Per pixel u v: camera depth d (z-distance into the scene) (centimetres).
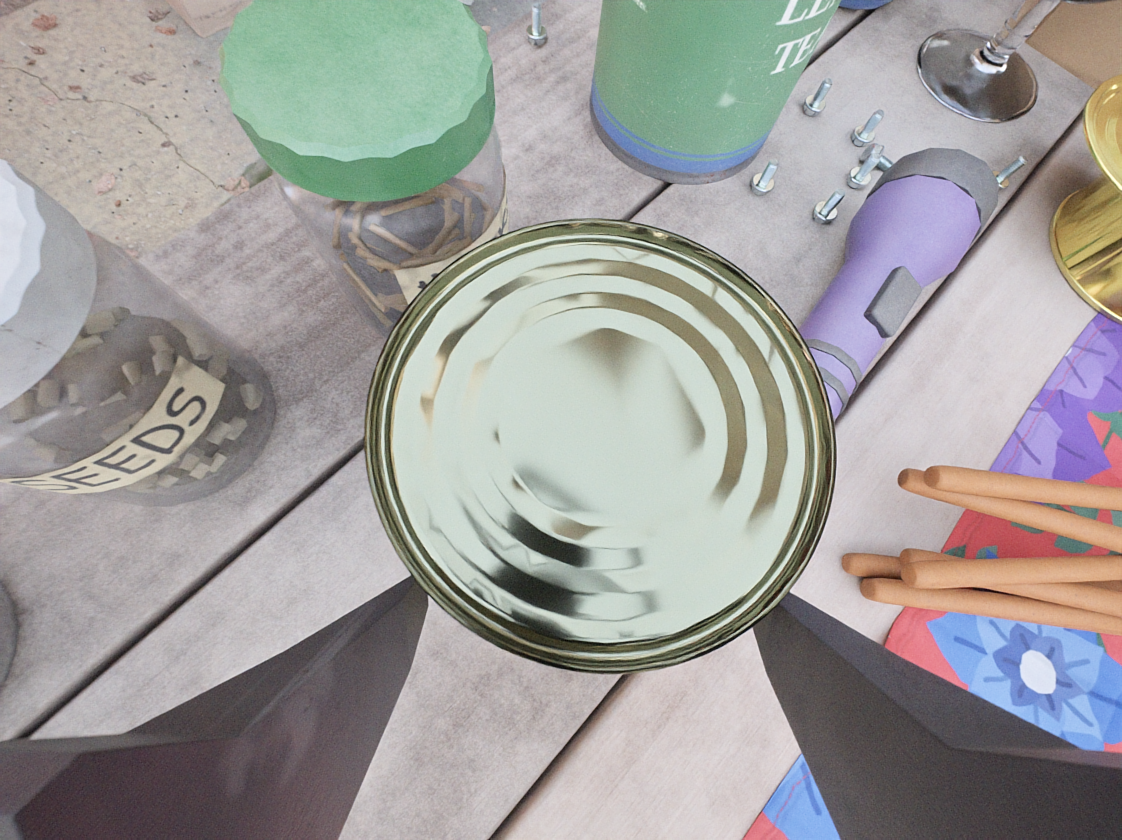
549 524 10.0
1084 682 20.6
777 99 23.7
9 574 19.1
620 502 10.2
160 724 6.7
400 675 10.6
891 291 20.8
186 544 19.9
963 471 17.9
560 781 18.3
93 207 114.5
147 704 18.1
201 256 23.8
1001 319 26.1
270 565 19.8
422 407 10.5
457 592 9.4
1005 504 18.9
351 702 8.9
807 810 18.5
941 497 19.1
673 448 10.7
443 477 10.0
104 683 18.2
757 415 11.0
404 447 10.1
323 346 22.9
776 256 26.2
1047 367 25.3
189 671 18.5
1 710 17.7
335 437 21.6
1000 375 25.0
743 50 20.4
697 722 19.2
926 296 26.3
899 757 7.0
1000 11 33.8
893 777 7.1
